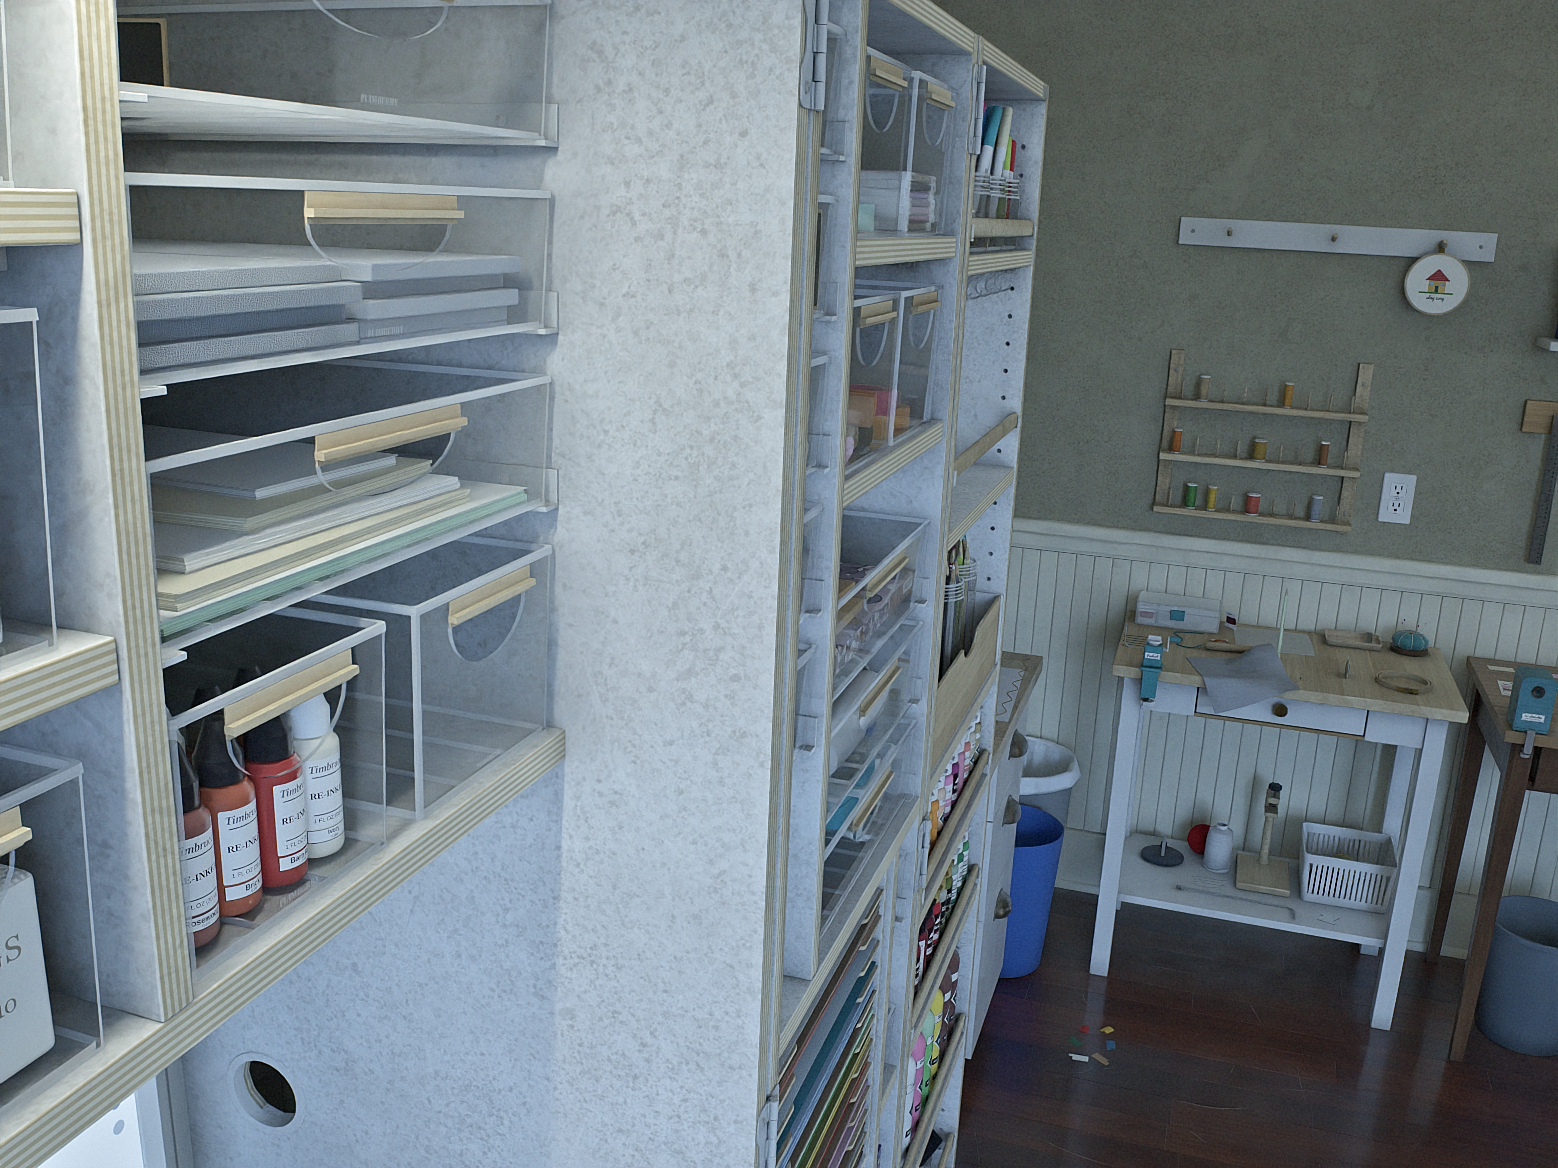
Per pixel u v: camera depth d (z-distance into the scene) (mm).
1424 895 3200
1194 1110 2610
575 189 756
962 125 1128
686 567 790
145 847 506
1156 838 3324
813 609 896
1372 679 2815
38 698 452
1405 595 3068
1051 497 3275
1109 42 2990
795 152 712
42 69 437
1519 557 2972
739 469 765
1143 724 3336
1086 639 3332
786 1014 927
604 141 744
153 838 509
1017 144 1538
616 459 788
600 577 810
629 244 754
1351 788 3210
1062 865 3477
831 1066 1107
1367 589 3092
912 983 1374
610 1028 888
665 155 735
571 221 762
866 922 1159
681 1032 871
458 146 773
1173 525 3198
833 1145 1163
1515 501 2947
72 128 438
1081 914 3349
